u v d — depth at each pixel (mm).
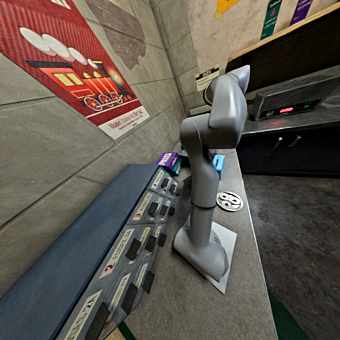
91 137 298
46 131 220
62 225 241
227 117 88
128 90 420
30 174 201
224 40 621
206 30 604
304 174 949
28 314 138
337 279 517
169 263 277
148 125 540
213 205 148
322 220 689
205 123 102
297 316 483
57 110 235
